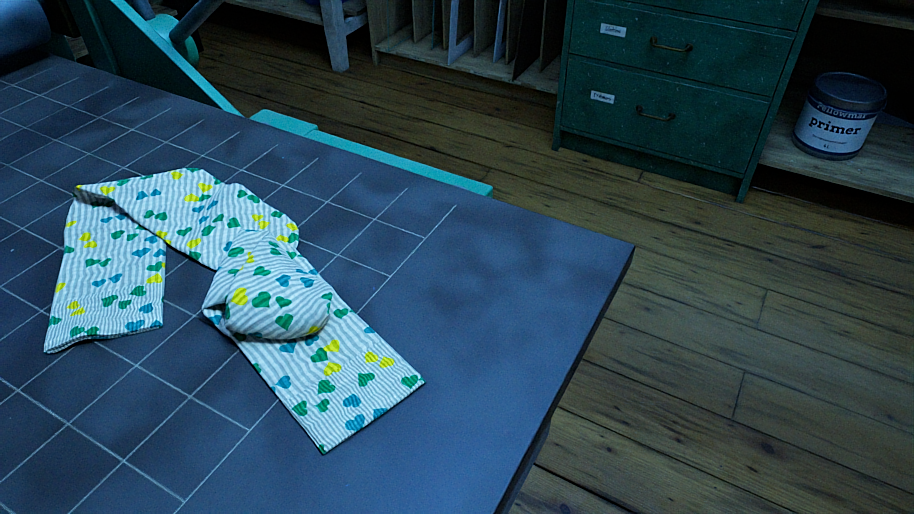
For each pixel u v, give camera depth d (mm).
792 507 1206
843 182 1772
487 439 363
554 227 505
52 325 426
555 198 1943
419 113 2342
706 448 1302
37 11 706
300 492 340
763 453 1292
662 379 1432
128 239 493
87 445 363
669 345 1506
